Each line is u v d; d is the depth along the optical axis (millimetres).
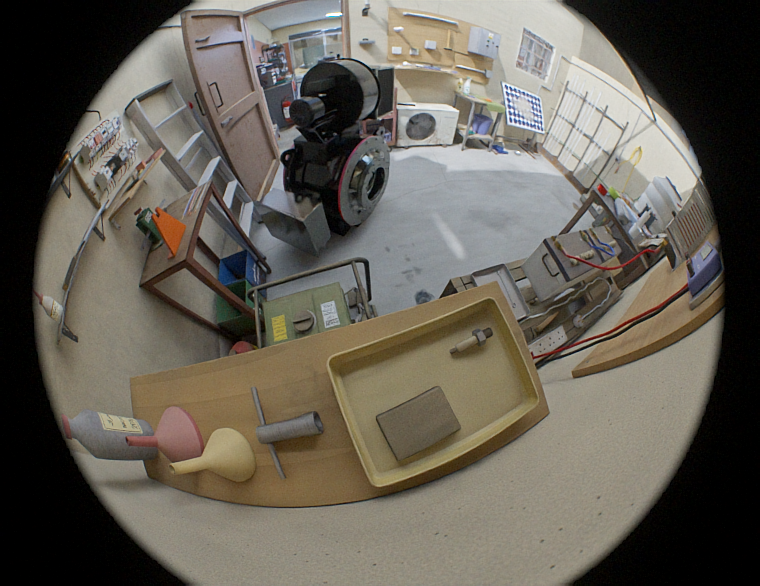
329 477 204
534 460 142
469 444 207
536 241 1623
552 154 2480
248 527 110
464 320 289
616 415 100
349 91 732
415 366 264
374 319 295
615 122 866
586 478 64
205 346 894
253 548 72
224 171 1111
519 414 214
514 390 244
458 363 264
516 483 121
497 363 262
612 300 694
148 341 494
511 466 157
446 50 1204
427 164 2052
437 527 104
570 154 2047
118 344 326
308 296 867
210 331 979
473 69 1413
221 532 81
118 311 354
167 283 683
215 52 434
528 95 1576
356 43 1077
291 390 252
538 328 1088
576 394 225
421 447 205
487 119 2011
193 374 250
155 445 131
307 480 200
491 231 1643
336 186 1129
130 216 419
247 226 1324
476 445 196
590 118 1271
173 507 84
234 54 638
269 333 791
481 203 1795
